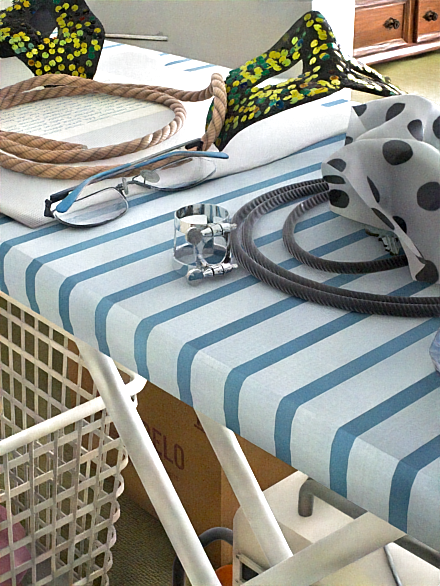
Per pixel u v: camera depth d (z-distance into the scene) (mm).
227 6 1962
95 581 1570
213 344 456
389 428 397
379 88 654
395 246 548
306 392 421
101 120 746
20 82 786
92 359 781
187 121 747
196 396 455
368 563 891
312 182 621
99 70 877
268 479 1602
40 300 530
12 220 581
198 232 497
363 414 406
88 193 616
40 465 1840
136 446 777
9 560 1411
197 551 773
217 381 440
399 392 421
